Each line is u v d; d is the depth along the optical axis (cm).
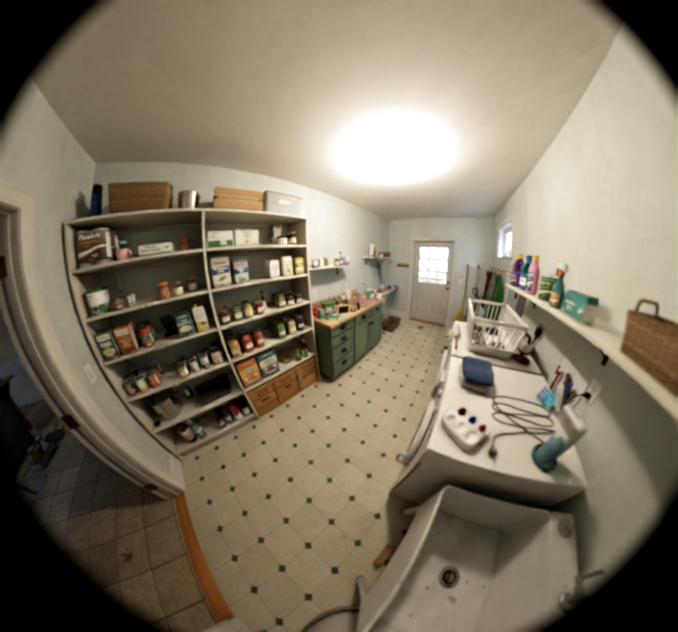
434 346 253.7
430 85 31.0
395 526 33.3
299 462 82.5
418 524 17.9
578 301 21.5
